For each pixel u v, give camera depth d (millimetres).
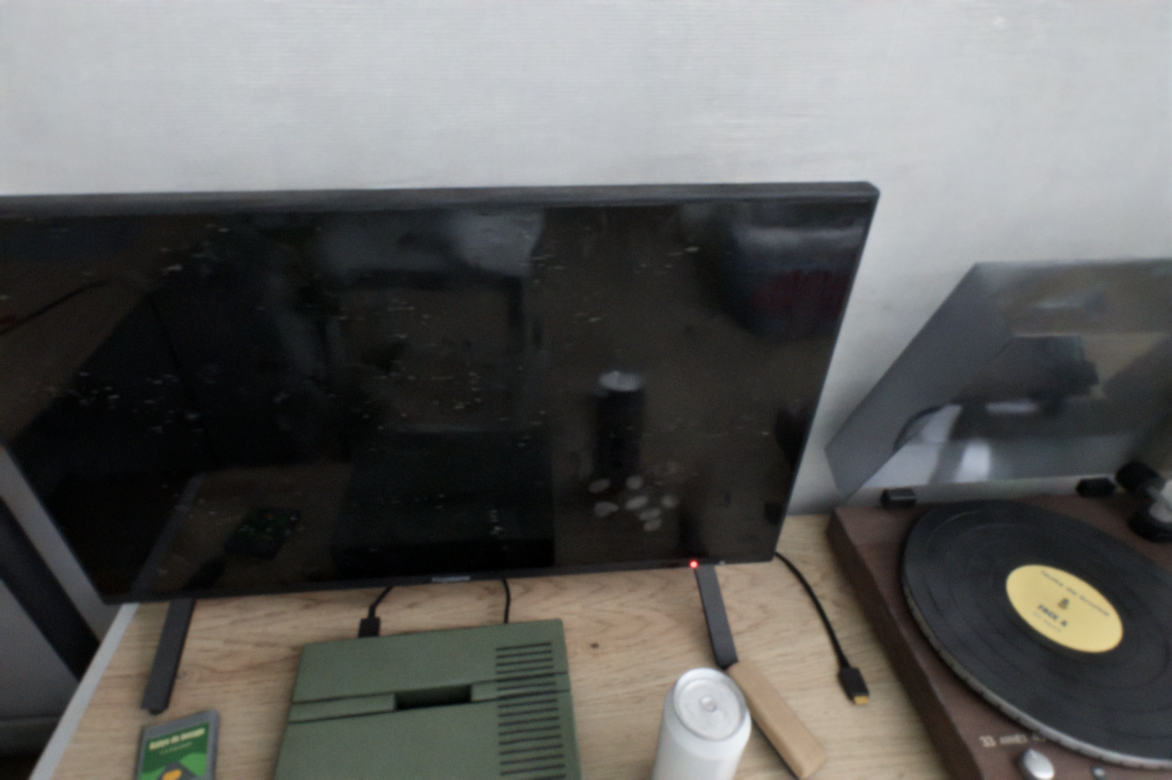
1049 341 779
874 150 626
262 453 586
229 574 673
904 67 584
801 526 859
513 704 603
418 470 614
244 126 565
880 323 743
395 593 768
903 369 784
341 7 521
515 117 580
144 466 583
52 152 564
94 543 632
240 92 549
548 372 563
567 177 615
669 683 683
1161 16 578
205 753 608
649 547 707
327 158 586
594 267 509
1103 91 612
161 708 644
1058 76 600
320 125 570
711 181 629
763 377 586
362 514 641
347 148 583
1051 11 568
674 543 707
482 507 650
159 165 577
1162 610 664
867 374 784
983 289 728
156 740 617
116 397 539
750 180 632
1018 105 613
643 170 617
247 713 652
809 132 610
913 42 573
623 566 723
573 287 518
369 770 556
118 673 685
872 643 723
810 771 592
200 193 468
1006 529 749
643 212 487
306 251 482
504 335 538
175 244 470
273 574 679
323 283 497
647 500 665
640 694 673
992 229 686
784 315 550
